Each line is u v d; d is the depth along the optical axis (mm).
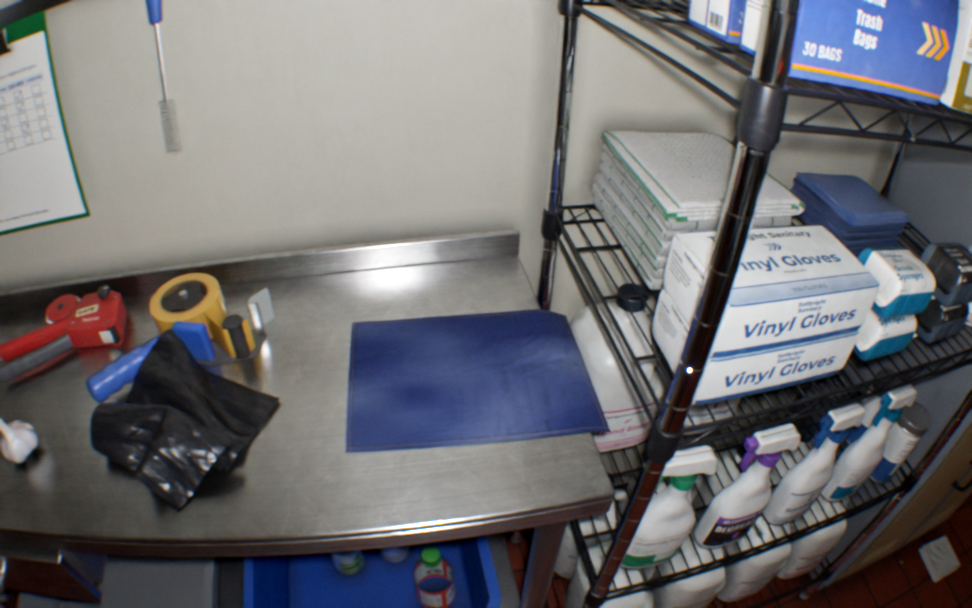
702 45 405
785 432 701
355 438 621
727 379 549
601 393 907
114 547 494
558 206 851
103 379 605
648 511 750
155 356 634
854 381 1187
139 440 555
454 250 880
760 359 542
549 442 629
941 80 368
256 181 768
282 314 783
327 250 837
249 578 887
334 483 575
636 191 743
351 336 751
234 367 698
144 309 779
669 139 792
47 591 522
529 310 802
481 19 695
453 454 613
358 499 561
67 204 662
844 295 516
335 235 851
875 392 611
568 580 1374
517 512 560
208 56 641
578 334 930
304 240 844
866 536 1055
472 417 653
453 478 588
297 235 837
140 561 1050
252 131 722
